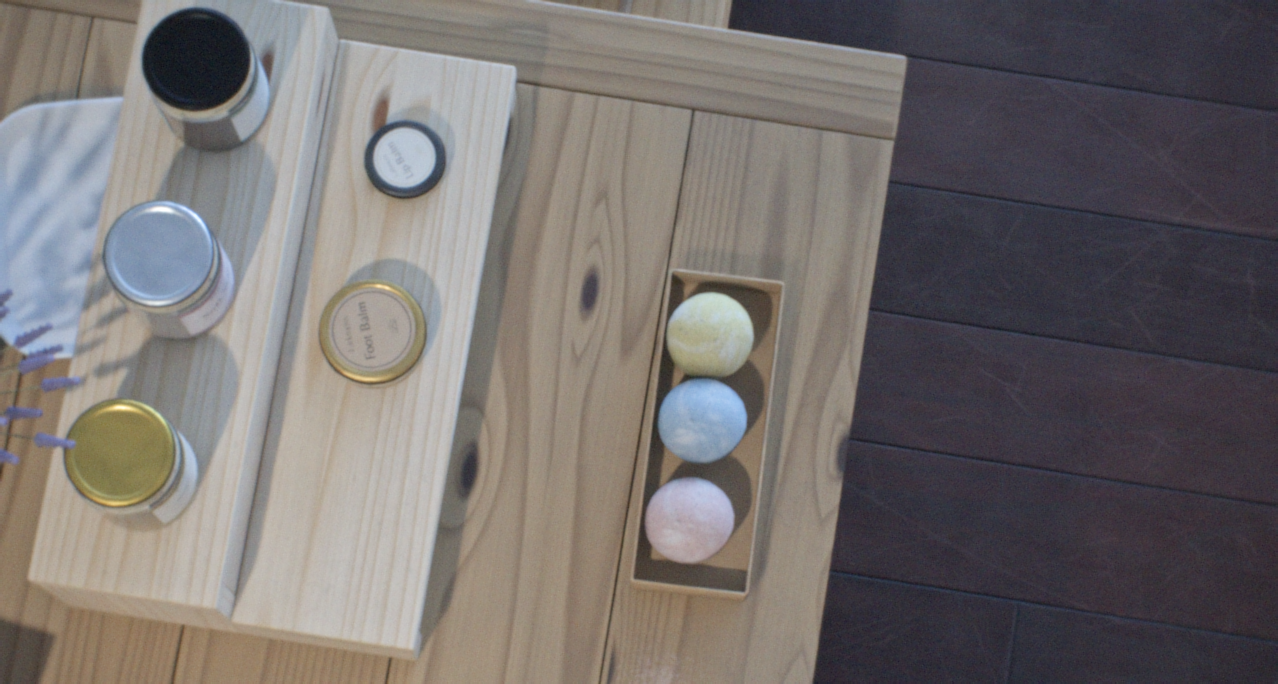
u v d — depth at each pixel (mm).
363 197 2142
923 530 3018
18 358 2193
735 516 2171
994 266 3066
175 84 1980
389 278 2132
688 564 2165
